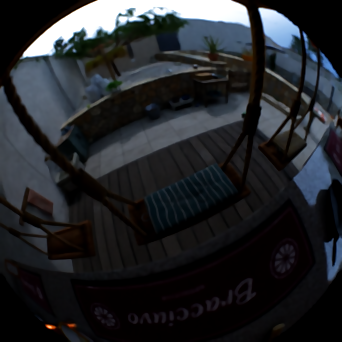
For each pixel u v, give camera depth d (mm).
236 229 200
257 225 192
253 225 194
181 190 561
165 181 1398
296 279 78
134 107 2131
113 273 188
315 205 151
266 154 636
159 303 140
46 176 1166
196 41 4012
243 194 530
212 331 74
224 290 135
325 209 125
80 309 110
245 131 326
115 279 179
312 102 315
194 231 1038
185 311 122
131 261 962
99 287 162
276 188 1046
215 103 2219
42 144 131
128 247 1048
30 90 670
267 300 85
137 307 135
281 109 1764
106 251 1042
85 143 2068
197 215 494
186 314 117
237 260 163
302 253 109
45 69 878
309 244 110
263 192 1070
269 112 1831
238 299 114
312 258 83
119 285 167
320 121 1441
